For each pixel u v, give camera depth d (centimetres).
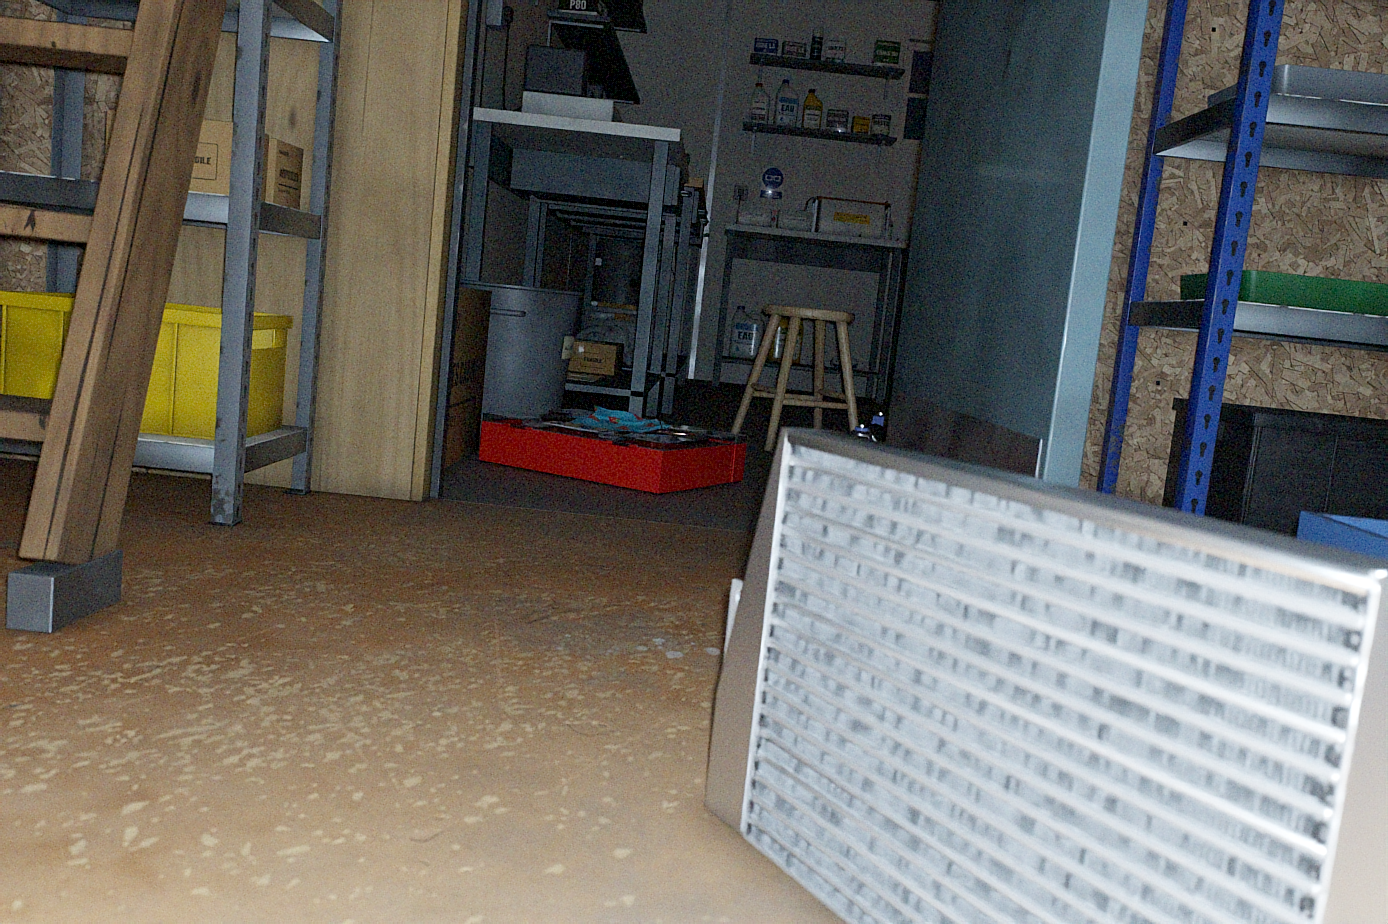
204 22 148.2
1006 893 70.1
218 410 185.1
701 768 108.3
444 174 218.0
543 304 309.2
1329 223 217.3
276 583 156.2
